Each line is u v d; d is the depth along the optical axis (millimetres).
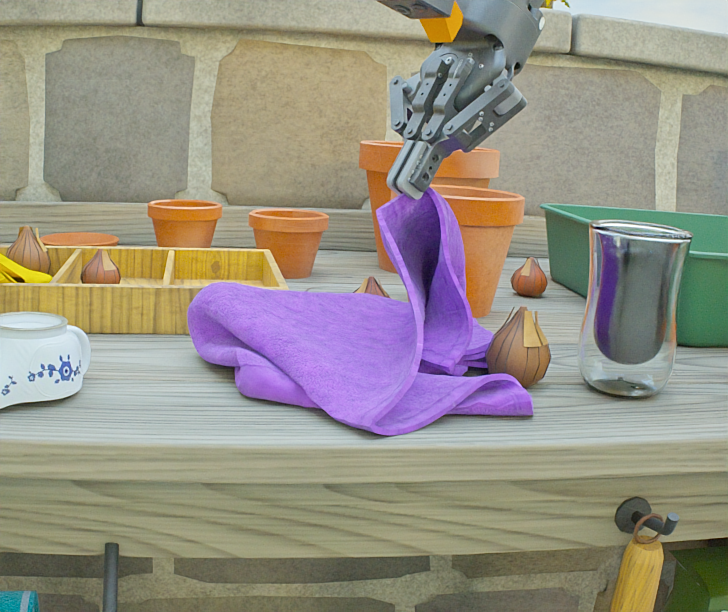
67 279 775
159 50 1113
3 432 480
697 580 920
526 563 1365
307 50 1143
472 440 517
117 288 698
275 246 957
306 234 956
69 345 535
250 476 496
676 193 1264
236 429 514
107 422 509
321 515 549
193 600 1306
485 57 619
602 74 1202
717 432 545
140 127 1131
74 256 830
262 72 1137
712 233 1107
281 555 552
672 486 581
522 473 519
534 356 607
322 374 553
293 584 1326
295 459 497
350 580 1334
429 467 510
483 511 564
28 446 474
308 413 548
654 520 546
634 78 1211
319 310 662
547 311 882
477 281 816
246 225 1157
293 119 1159
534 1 637
